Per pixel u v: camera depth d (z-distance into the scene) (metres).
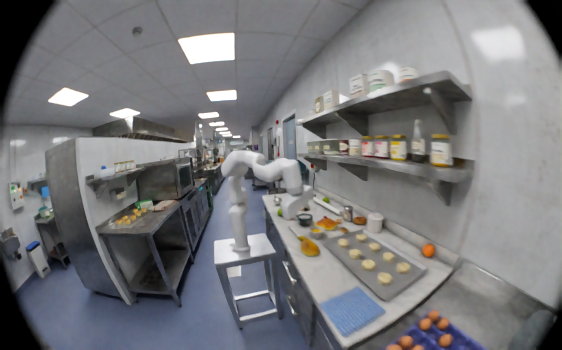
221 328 1.091
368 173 1.236
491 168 0.373
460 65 0.391
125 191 1.323
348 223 1.199
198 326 1.060
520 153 0.220
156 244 1.881
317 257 0.831
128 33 0.607
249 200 4.979
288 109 3.078
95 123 2.134
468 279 0.411
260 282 1.756
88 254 0.802
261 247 1.153
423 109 0.689
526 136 0.176
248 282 1.748
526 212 0.195
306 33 1.268
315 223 1.191
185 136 7.109
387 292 0.524
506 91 0.215
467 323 0.229
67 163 0.626
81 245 0.762
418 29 0.514
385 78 0.710
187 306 1.267
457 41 0.341
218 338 0.979
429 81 0.400
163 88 2.010
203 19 0.862
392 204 1.015
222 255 1.040
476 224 0.449
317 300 0.550
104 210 1.020
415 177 0.819
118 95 1.577
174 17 0.710
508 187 0.291
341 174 1.616
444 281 0.509
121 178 1.372
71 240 0.699
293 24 1.120
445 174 0.418
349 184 1.502
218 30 1.071
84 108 1.285
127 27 0.535
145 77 1.471
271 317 1.270
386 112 0.964
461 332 0.203
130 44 0.753
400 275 0.599
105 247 0.930
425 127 0.704
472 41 0.266
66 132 1.366
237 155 0.847
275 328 1.146
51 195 0.539
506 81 0.196
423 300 0.457
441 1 0.274
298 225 1.222
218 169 6.930
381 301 0.489
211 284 1.657
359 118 1.135
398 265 0.636
